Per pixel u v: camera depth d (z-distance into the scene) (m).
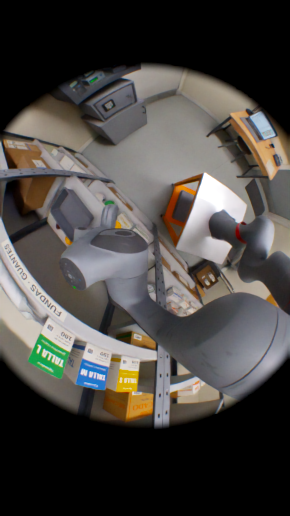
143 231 1.017
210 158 1.042
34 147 0.251
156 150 1.094
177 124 0.835
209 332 0.057
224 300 0.079
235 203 0.489
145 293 0.243
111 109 0.361
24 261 0.354
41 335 0.082
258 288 0.879
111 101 0.254
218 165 1.067
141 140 1.029
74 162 0.719
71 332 0.137
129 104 0.370
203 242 0.609
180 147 1.037
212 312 0.075
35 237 0.496
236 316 0.051
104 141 1.024
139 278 0.214
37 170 0.230
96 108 0.271
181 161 1.136
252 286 1.000
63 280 0.551
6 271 0.089
